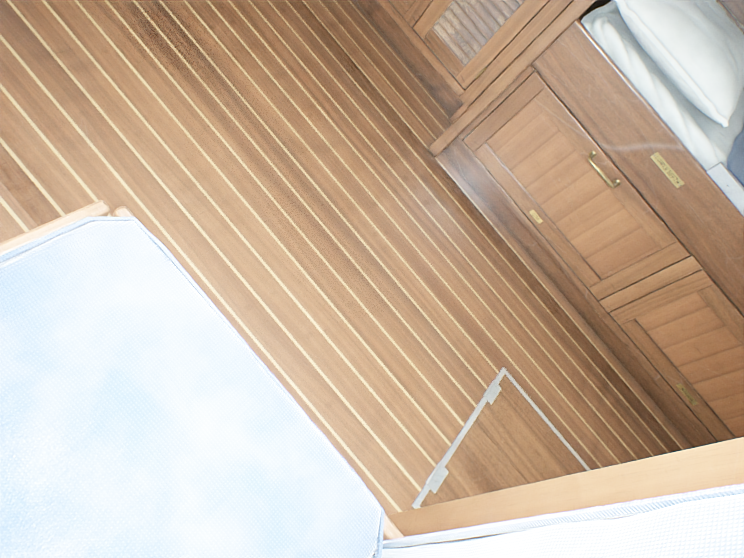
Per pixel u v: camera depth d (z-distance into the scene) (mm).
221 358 440
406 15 1583
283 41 1436
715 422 1475
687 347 1425
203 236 1046
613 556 288
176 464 387
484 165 1495
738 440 423
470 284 1399
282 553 400
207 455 401
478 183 1577
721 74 1176
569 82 1271
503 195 1506
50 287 396
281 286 1090
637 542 284
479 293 1402
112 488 360
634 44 1257
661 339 1455
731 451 419
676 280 1357
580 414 1399
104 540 346
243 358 449
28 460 342
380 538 446
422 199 1450
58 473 348
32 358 370
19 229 872
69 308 396
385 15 1673
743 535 242
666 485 438
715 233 1250
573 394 1420
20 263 393
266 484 415
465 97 1601
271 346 1018
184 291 449
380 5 1667
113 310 412
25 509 331
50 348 379
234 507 396
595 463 1346
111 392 385
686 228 1280
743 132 1387
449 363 1238
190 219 1048
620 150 1280
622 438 1445
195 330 439
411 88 1660
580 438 1358
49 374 370
